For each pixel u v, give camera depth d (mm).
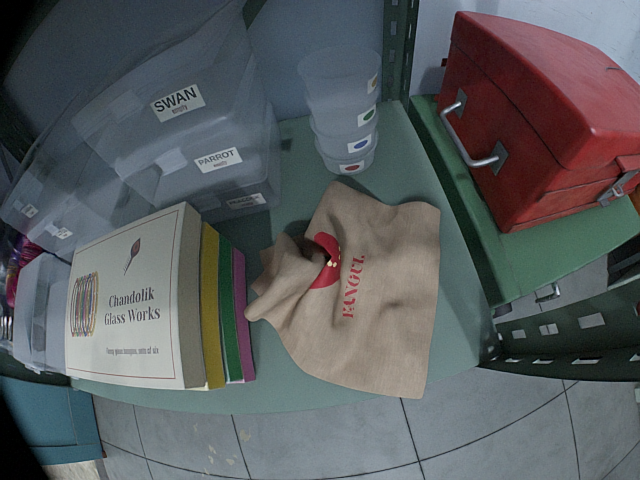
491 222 311
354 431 598
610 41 328
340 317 240
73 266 125
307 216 306
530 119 196
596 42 339
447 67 317
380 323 243
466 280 275
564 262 287
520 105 202
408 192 327
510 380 671
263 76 326
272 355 229
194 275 159
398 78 379
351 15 278
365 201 290
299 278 211
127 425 437
